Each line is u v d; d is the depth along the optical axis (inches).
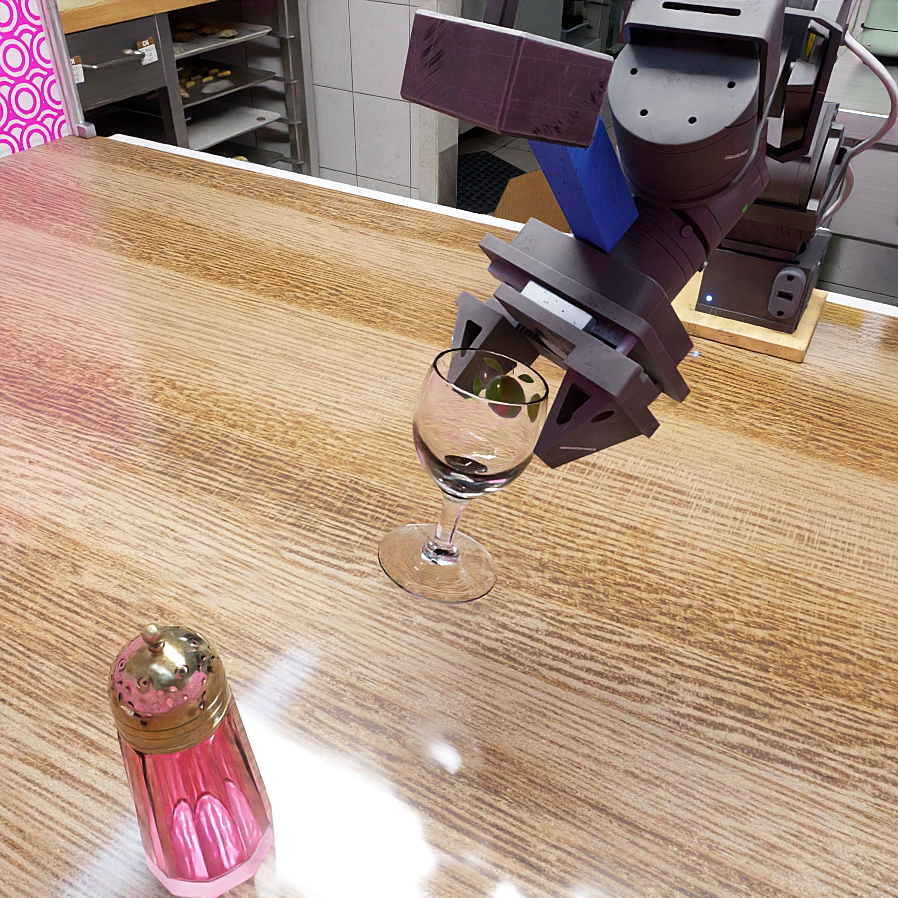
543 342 16.71
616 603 21.69
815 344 32.44
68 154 48.02
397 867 16.21
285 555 22.85
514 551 23.13
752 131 13.36
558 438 14.59
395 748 18.25
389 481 25.42
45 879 15.91
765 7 12.32
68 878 15.93
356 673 19.80
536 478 25.66
